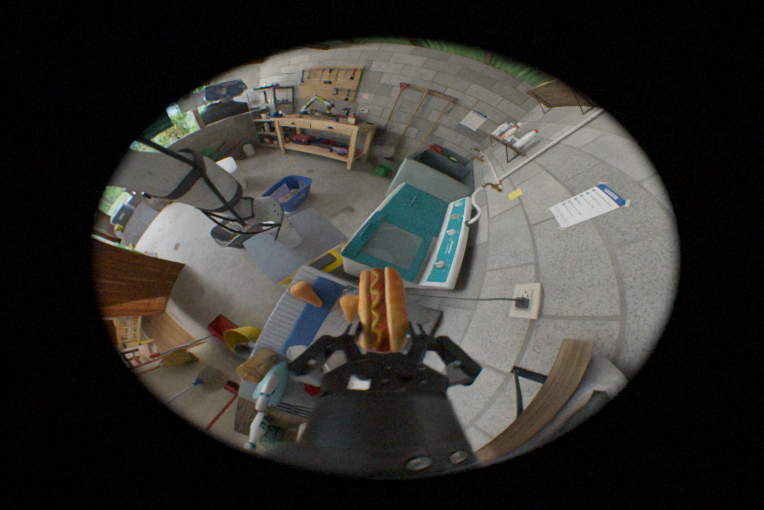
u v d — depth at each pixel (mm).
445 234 678
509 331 245
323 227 611
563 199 233
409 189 790
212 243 938
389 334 135
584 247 161
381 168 1719
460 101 529
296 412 187
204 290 783
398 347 123
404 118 985
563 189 230
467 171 1098
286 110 842
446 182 903
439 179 899
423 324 470
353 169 1807
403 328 143
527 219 374
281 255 518
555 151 227
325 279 440
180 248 748
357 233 580
